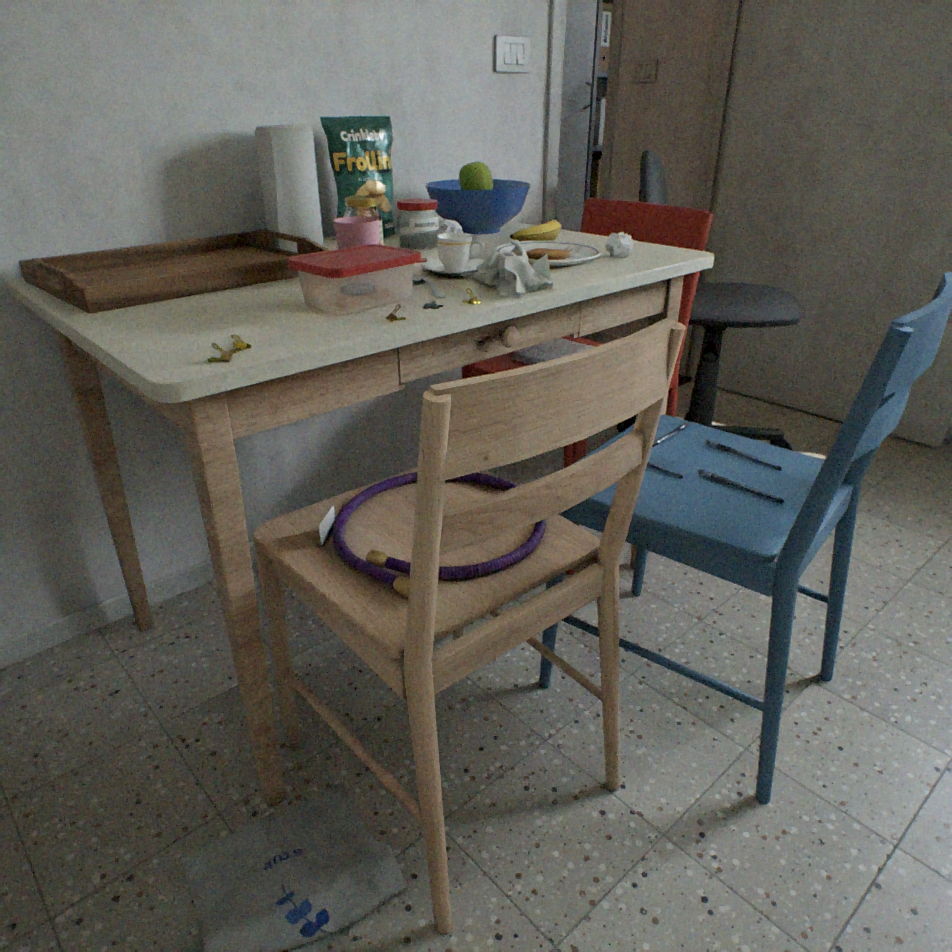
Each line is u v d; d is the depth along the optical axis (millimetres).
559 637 1525
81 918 1002
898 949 963
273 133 1330
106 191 1287
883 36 2082
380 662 867
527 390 669
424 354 1049
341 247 1159
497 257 1140
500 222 1589
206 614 1597
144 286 1049
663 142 2836
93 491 1456
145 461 1508
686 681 1408
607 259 1352
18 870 1065
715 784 1196
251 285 1166
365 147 1478
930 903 1018
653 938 976
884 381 830
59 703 1361
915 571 1736
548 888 1039
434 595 752
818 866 1068
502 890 1037
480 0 1662
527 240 1486
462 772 1219
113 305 1027
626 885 1042
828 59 2200
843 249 2343
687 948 965
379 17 1514
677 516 1096
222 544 923
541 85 1870
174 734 1293
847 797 1173
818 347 2503
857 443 876
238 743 1275
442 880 941
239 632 990
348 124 1461
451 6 1618
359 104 1551
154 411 1483
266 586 1089
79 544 1475
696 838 1109
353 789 1189
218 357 837
